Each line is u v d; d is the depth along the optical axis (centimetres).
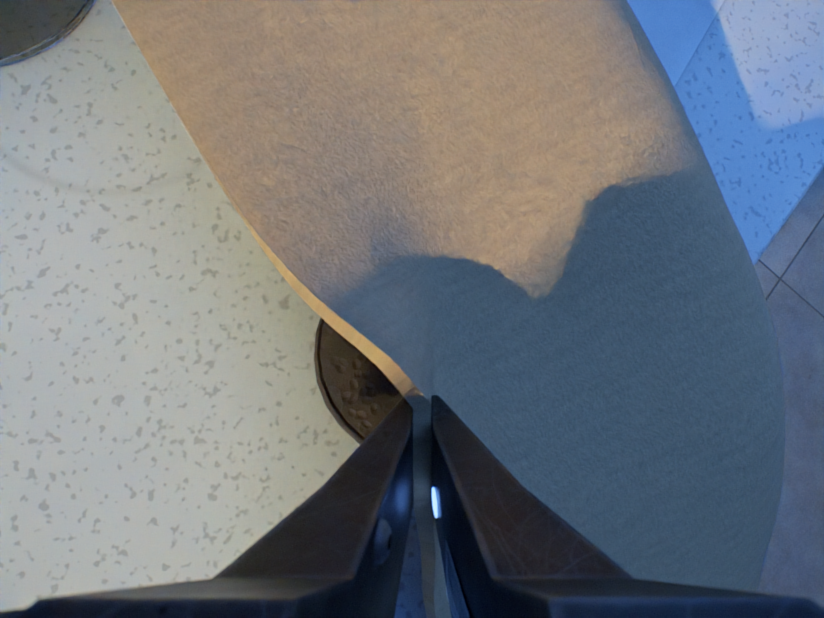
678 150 14.4
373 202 12.5
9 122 15.2
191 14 11.9
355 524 7.9
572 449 14.1
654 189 14.2
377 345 10.9
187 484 14.1
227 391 14.7
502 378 13.8
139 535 13.8
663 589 5.5
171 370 14.6
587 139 13.8
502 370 13.8
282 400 14.9
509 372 13.9
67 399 14.1
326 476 14.7
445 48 13.1
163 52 11.7
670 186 14.2
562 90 13.6
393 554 9.6
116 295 14.7
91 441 14.0
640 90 14.1
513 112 13.5
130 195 15.3
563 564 7.1
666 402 14.4
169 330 14.8
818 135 19.2
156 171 15.5
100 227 15.0
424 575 12.1
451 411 11.5
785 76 19.5
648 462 14.4
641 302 14.3
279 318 15.3
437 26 13.1
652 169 14.1
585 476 14.2
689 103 18.7
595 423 14.2
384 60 12.9
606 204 14.0
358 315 11.2
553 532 7.7
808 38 20.0
